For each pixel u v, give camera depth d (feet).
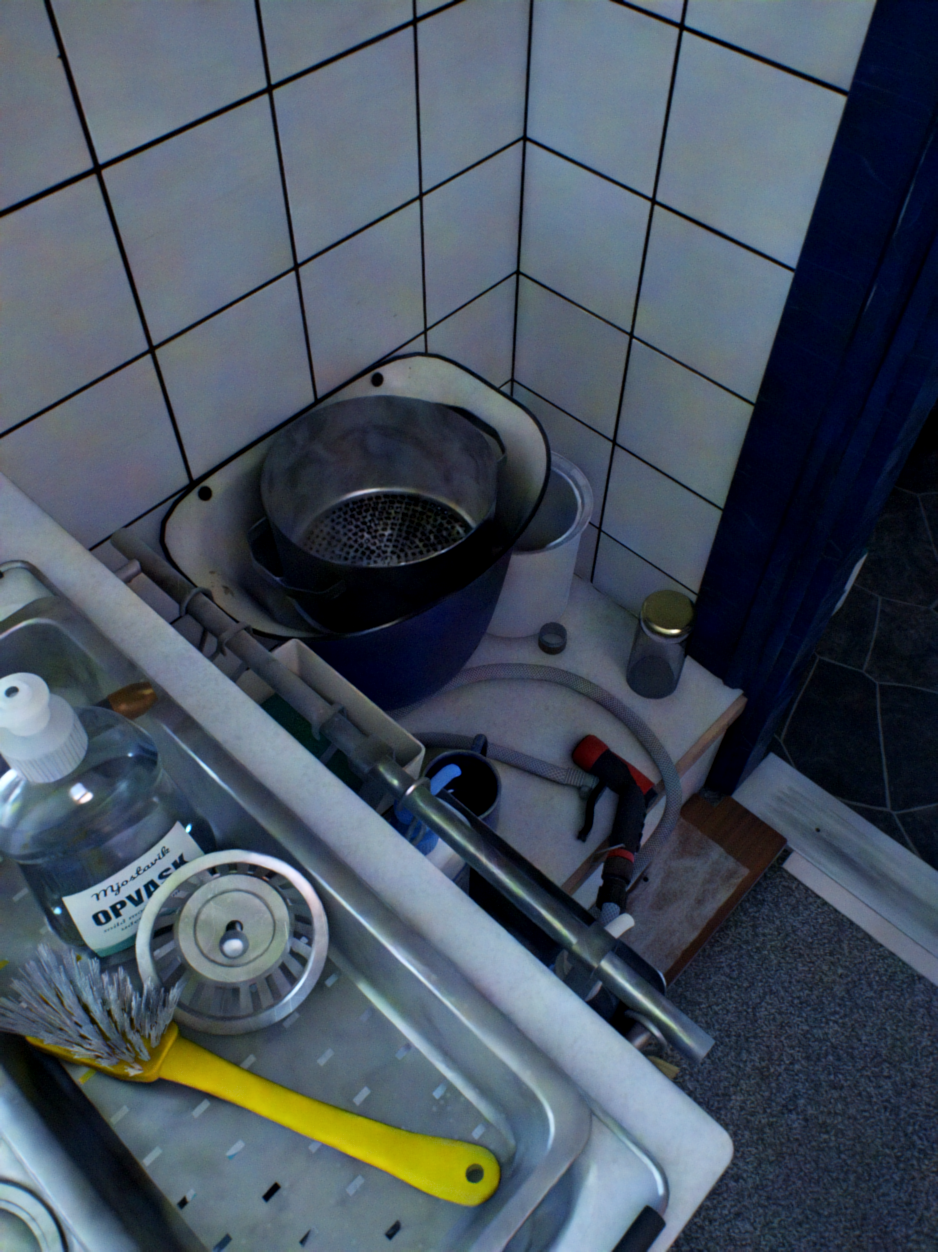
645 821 4.340
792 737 5.117
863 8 2.401
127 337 2.641
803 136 2.691
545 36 3.068
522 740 4.170
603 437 3.996
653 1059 2.071
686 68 2.809
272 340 3.036
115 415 2.758
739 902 4.588
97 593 2.082
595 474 4.165
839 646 5.444
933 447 6.327
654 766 4.106
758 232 2.959
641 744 4.164
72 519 2.855
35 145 2.181
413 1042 1.721
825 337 2.972
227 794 1.803
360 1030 1.732
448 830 1.921
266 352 3.046
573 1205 1.469
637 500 4.076
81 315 2.503
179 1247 1.520
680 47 2.788
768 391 3.247
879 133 2.516
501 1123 1.646
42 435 2.619
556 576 4.181
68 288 2.434
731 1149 1.507
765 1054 4.237
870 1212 3.906
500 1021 1.569
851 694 5.269
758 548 3.700
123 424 2.796
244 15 2.369
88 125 2.244
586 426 4.028
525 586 4.148
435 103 2.978
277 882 1.745
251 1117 1.652
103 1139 1.620
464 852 1.904
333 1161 1.616
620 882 3.706
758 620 3.933
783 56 2.601
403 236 3.202
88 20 2.115
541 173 3.402
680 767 4.090
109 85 2.226
